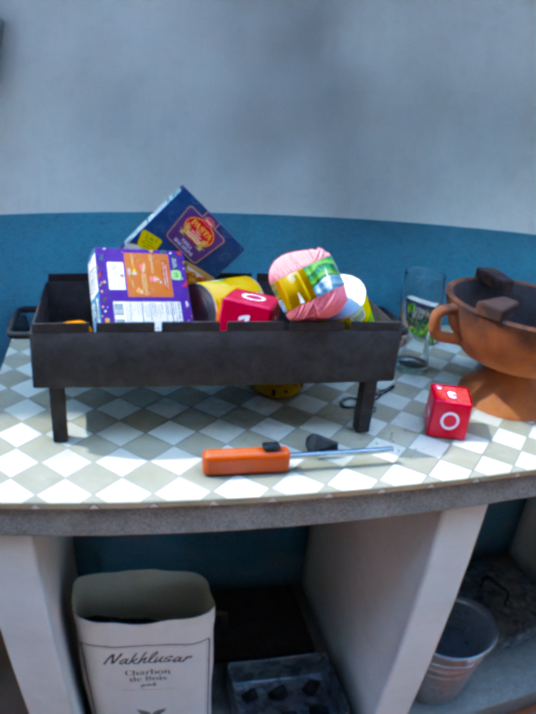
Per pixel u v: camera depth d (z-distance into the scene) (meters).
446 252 1.309
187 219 0.906
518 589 1.537
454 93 1.170
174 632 1.001
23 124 1.025
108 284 0.821
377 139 1.180
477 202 1.278
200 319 0.905
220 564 1.516
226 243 0.932
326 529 1.396
